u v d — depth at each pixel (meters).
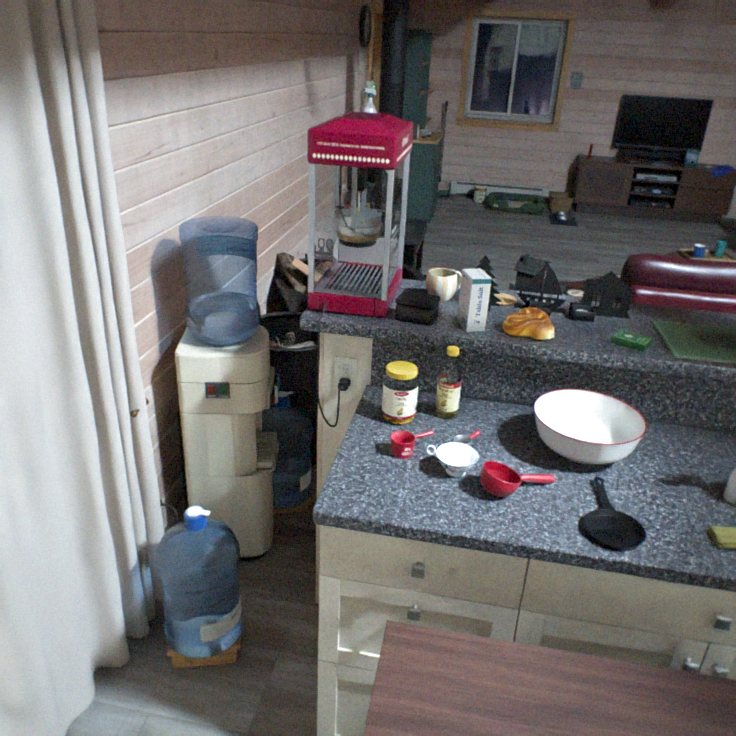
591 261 6.377
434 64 8.120
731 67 7.565
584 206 8.100
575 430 1.809
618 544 1.425
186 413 2.315
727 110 7.751
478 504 1.528
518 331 1.871
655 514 1.524
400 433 1.707
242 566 2.601
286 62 3.315
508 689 1.111
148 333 2.272
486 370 1.930
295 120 3.572
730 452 1.771
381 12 5.795
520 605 1.523
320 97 3.992
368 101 5.028
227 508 2.499
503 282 5.724
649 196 8.271
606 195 7.959
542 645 1.561
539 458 1.706
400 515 1.482
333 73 4.216
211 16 2.444
